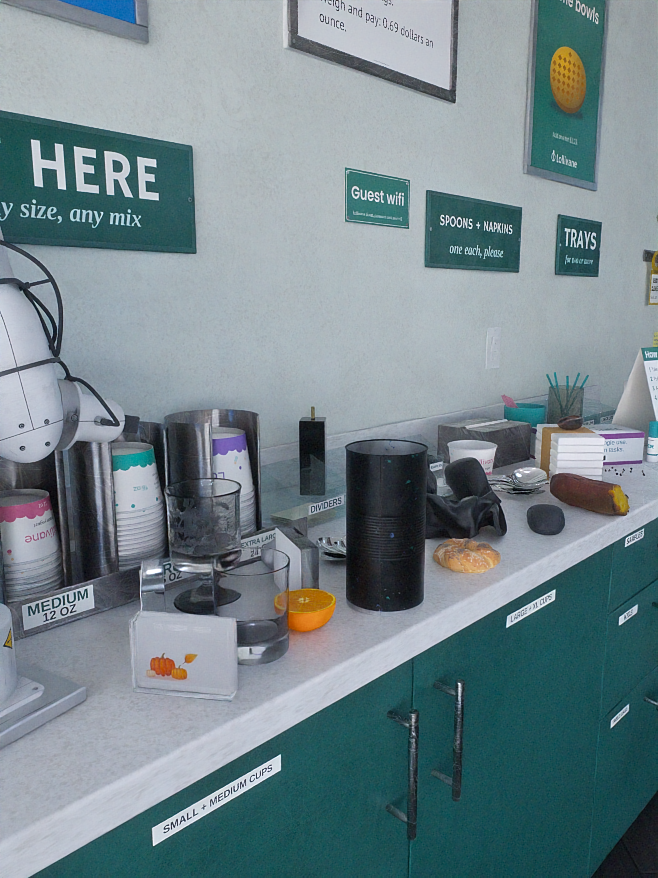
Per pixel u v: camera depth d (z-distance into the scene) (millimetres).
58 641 786
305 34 1340
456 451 1486
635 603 1404
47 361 648
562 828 1285
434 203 1683
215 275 1278
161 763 580
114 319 1148
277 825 729
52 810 522
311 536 1139
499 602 953
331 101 1423
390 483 812
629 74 2359
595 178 2251
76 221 1068
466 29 1704
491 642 1003
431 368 1783
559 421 1484
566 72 2047
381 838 869
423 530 853
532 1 1876
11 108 994
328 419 1538
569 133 2106
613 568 1297
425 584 941
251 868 709
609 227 2403
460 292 1829
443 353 1811
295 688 688
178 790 597
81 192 1068
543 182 2054
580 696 1264
